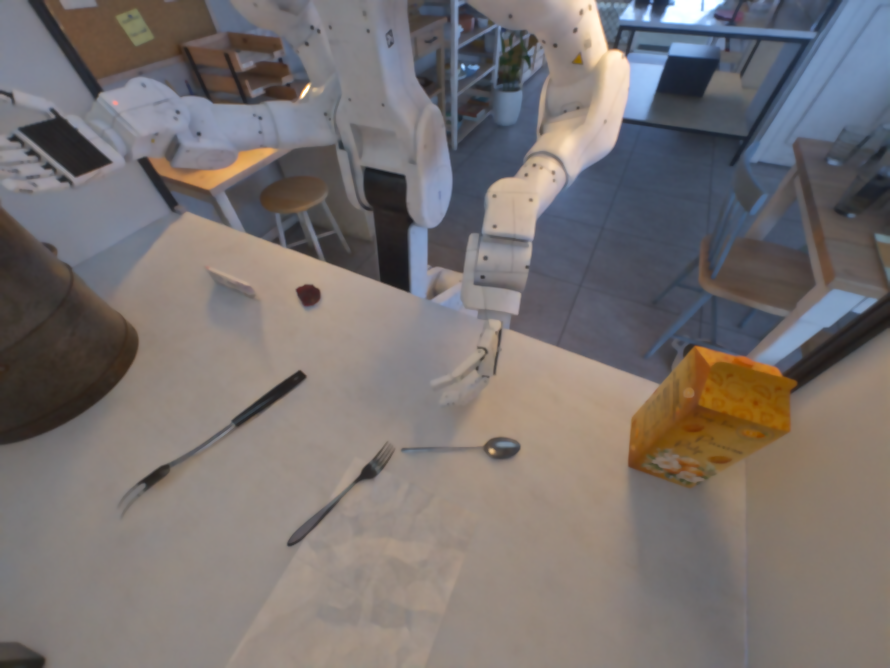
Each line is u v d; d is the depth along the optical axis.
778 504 0.450
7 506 0.524
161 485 0.540
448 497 0.522
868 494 0.343
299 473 0.547
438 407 0.614
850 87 2.316
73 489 0.538
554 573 0.461
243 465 0.557
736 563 0.464
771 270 1.333
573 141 0.577
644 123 2.815
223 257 0.886
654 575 0.458
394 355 0.686
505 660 0.409
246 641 0.423
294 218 2.357
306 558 0.476
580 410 0.606
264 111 0.685
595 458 0.554
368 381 0.650
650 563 0.466
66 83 0.756
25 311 0.516
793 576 0.389
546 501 0.516
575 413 0.603
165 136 0.582
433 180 0.779
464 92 3.465
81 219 0.854
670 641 0.417
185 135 0.599
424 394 0.631
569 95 0.602
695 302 1.378
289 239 2.263
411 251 0.914
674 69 3.025
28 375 0.538
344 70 0.633
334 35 0.591
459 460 0.556
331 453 0.566
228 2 1.612
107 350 0.637
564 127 0.595
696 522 0.495
